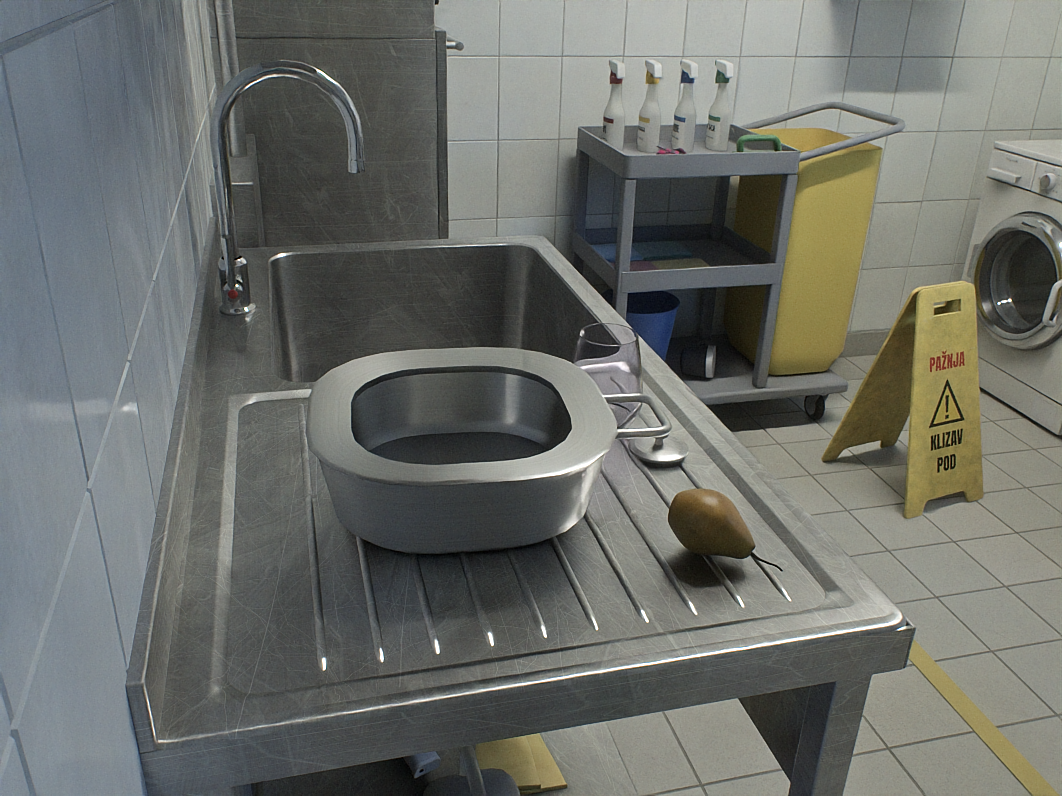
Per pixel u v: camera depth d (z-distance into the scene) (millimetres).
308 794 1467
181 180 1244
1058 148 3114
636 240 3141
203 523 899
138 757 642
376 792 1474
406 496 814
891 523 2583
